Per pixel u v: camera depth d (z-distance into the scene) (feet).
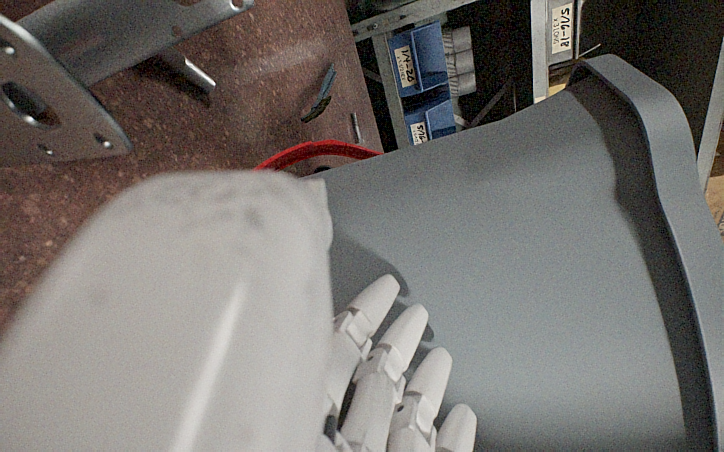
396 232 0.614
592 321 0.457
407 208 0.631
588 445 0.471
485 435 0.523
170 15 0.457
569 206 0.507
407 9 2.539
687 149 0.428
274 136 1.193
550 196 0.525
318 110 1.414
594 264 0.468
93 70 0.495
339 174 0.828
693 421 0.419
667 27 2.951
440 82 2.953
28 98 0.509
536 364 0.481
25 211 0.494
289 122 1.316
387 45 2.733
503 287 0.508
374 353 0.426
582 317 0.462
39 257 0.502
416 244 0.587
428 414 0.414
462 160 0.652
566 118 0.571
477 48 3.876
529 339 0.485
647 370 0.432
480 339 0.511
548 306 0.480
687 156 0.428
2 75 0.234
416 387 0.431
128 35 0.468
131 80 0.689
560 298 0.476
